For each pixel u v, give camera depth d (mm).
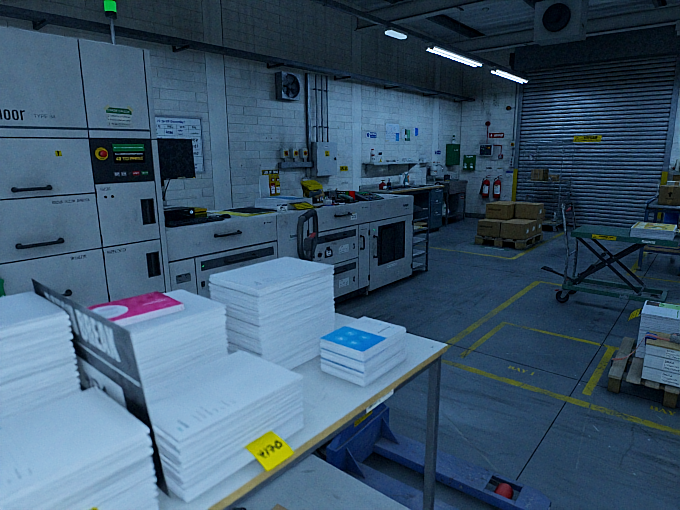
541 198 9353
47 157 2314
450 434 2389
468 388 2859
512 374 3031
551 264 6013
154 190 2789
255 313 1150
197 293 3155
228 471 839
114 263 2659
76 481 632
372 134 7756
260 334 1157
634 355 2967
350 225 4360
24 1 3764
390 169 8255
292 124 6326
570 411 2580
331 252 4194
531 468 2115
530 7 7158
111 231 2620
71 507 634
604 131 8388
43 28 3900
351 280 4500
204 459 793
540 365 3152
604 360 3208
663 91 7690
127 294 2746
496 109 9681
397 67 8072
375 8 6732
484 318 4069
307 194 4588
